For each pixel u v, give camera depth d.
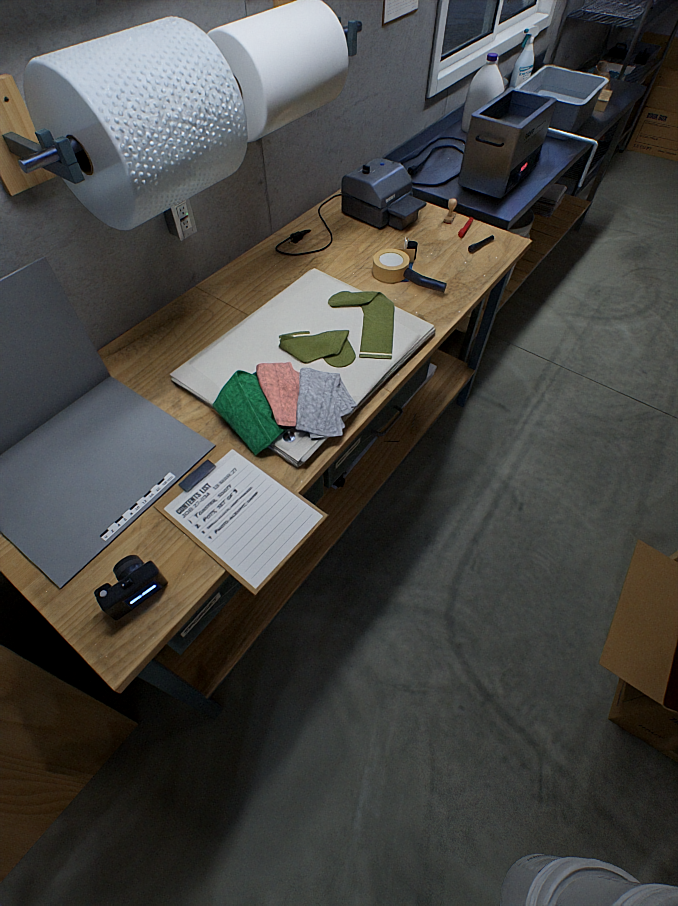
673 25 3.789
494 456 2.188
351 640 1.724
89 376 1.237
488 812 1.438
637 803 1.450
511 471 2.141
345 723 1.574
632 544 1.938
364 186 1.631
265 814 1.436
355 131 1.790
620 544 1.938
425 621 1.763
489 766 1.505
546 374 2.487
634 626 1.416
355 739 1.547
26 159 0.818
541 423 2.299
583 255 3.101
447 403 2.034
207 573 0.977
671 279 2.953
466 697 1.617
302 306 1.420
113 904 1.322
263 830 1.414
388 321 1.377
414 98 1.988
